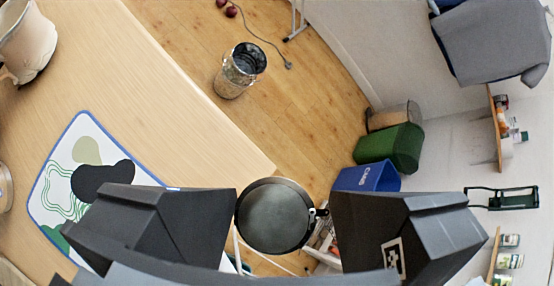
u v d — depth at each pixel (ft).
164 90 0.651
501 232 1.538
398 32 3.533
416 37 3.341
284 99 3.931
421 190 3.401
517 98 2.291
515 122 2.010
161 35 2.805
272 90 3.816
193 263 0.202
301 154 3.969
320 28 4.611
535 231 0.973
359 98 5.219
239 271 1.871
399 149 3.577
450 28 2.227
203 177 0.692
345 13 3.947
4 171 0.209
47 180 0.365
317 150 4.193
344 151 4.619
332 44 4.788
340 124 4.663
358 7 3.650
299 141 3.984
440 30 2.352
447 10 2.270
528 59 1.325
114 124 0.544
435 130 4.118
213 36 3.311
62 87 0.426
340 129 4.640
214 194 0.297
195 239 0.217
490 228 1.752
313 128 4.212
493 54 1.904
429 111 4.398
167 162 0.632
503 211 1.697
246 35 3.671
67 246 0.366
